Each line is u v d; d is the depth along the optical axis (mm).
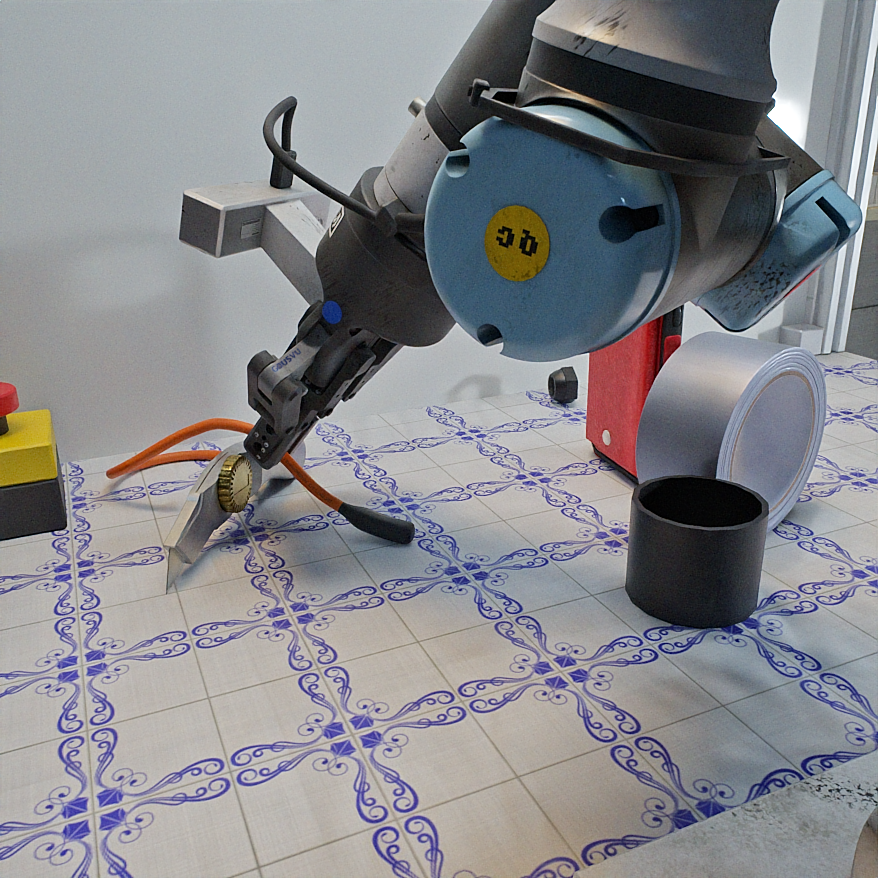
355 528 486
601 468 563
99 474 569
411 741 319
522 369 718
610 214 194
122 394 591
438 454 592
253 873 264
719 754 309
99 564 452
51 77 515
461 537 474
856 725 323
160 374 597
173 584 431
